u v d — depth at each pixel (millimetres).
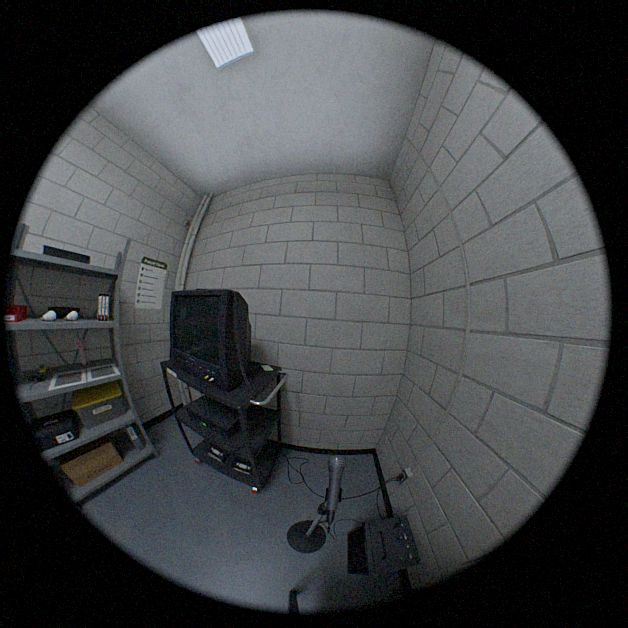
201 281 1240
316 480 658
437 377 526
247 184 1217
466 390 297
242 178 1096
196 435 868
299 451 1037
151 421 641
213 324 557
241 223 1193
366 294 1018
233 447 503
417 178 535
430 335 674
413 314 916
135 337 714
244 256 1166
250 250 1159
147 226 664
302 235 1096
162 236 896
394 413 878
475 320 326
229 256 1193
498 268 190
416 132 268
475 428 168
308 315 1072
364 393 993
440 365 528
